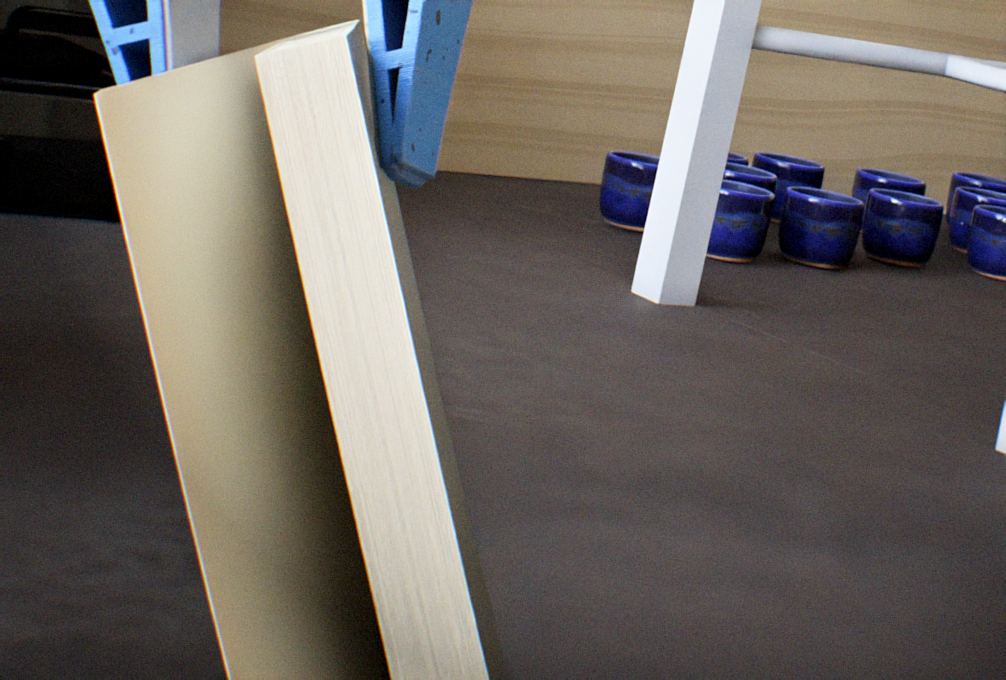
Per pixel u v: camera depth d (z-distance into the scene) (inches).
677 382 61.37
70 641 35.29
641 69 95.48
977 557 50.14
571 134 93.77
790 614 43.62
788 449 56.45
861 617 44.30
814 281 81.73
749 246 81.90
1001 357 74.28
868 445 58.53
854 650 42.26
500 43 90.93
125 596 37.65
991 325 79.91
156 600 37.75
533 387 57.61
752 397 61.36
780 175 93.18
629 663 39.23
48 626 35.72
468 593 15.28
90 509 41.63
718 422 57.80
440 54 16.53
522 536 45.16
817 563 47.30
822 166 94.35
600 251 79.16
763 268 82.34
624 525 47.27
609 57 94.36
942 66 77.20
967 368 71.30
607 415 56.25
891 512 52.47
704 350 66.18
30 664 34.11
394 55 16.29
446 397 54.87
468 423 52.89
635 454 53.09
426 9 16.32
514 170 92.29
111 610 36.91
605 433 54.46
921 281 86.49
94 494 42.51
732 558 46.47
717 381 62.46
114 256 63.07
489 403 55.12
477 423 53.04
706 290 75.76
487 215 81.93
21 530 39.80
